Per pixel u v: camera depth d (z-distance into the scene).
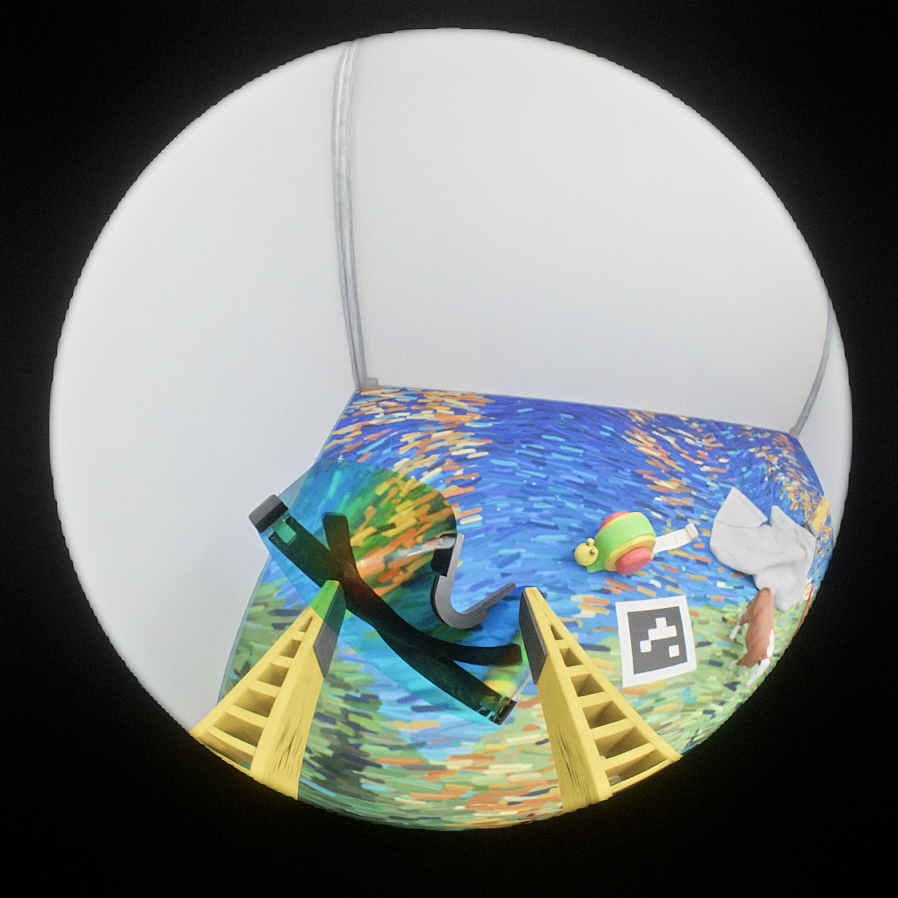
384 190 0.376
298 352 0.367
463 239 0.416
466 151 0.333
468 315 0.491
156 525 0.165
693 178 0.284
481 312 0.486
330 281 0.420
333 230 0.394
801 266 0.275
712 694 0.176
